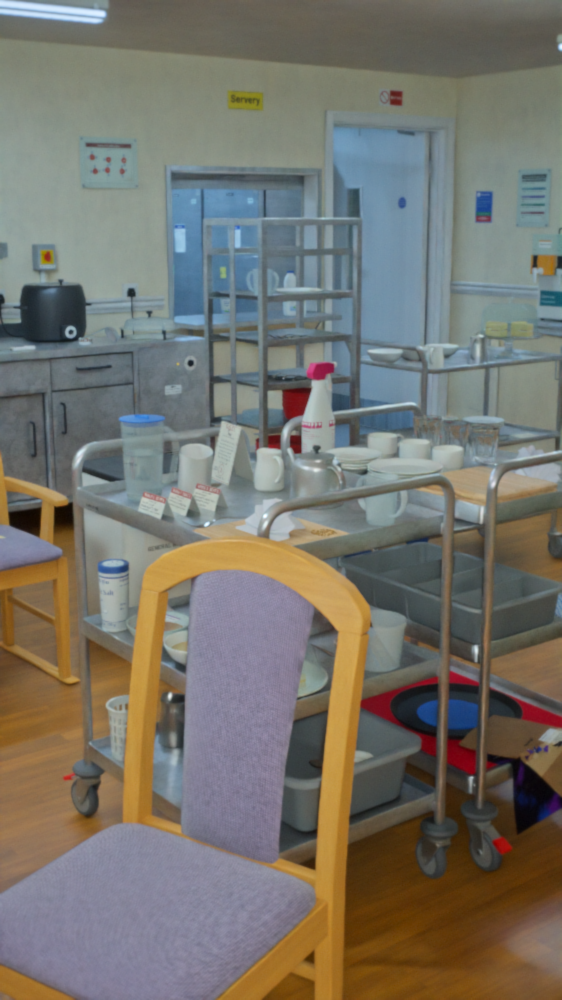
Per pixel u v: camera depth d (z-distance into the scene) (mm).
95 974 1712
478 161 7749
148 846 2023
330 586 1956
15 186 6148
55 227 6321
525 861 2908
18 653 4257
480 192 7770
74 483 2902
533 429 5433
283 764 2018
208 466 2846
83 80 6260
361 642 1928
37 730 3653
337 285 8785
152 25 5562
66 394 5753
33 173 6193
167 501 2675
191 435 3071
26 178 6175
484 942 2586
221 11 5181
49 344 5872
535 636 2888
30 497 5784
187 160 6718
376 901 2741
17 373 5582
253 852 2046
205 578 2084
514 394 6993
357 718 1952
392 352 5160
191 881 1912
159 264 6736
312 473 2746
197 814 2090
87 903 1853
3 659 4235
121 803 3200
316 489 2751
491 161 7662
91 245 6464
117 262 6576
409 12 5224
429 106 7698
